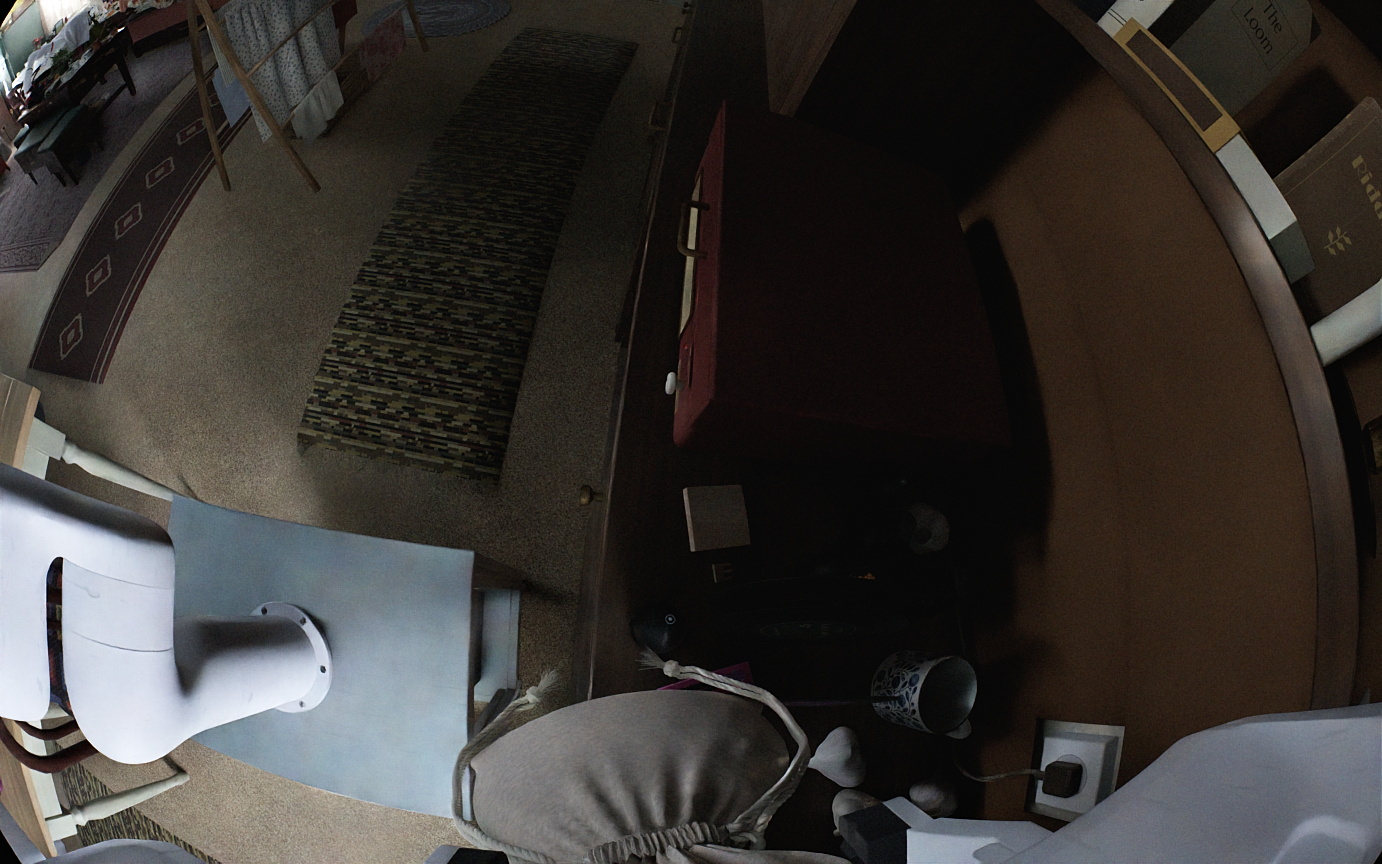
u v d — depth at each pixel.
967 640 0.531
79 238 0.862
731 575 0.487
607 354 1.393
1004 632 0.484
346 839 0.744
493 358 1.295
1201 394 0.287
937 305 0.478
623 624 0.444
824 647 0.485
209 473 0.947
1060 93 0.437
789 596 0.379
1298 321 0.070
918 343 0.450
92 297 0.866
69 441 0.404
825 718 0.458
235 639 0.255
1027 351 0.526
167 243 1.057
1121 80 0.132
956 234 0.539
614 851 0.082
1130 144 0.345
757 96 0.781
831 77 0.532
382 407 1.165
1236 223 0.092
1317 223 0.107
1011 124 0.534
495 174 1.502
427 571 0.451
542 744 0.138
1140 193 0.345
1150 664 0.286
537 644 1.093
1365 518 0.064
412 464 1.147
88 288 0.861
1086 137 0.409
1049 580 0.440
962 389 0.448
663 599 0.462
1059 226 0.472
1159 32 0.132
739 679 0.444
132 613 0.136
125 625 0.129
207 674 0.199
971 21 0.401
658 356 0.546
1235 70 0.117
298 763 0.329
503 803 0.112
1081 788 0.296
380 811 0.815
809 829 0.409
